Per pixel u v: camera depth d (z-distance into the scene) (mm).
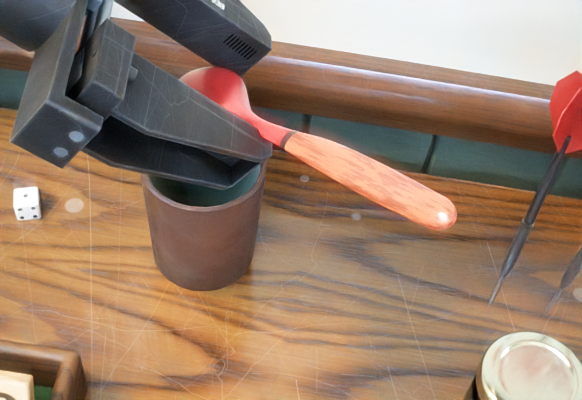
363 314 508
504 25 514
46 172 563
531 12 504
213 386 467
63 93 261
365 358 487
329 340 494
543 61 530
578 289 533
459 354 494
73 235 529
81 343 478
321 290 517
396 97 545
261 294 511
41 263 513
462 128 569
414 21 522
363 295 517
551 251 553
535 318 516
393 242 547
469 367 489
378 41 538
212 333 490
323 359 485
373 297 517
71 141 269
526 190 589
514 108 536
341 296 515
